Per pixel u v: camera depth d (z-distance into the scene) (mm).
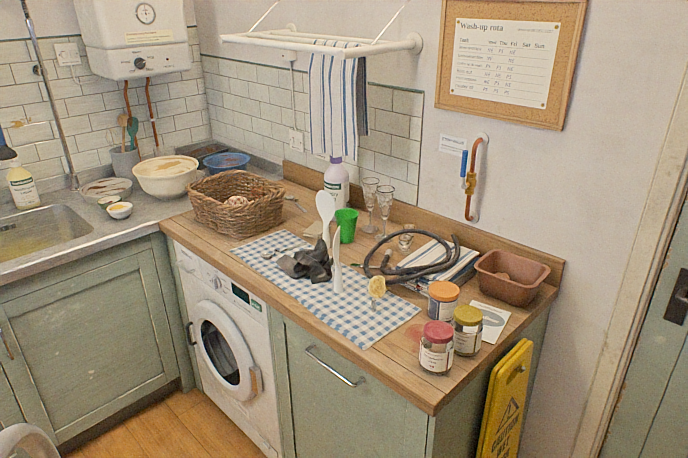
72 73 2018
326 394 1426
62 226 2030
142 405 2159
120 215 1825
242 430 2040
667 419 1330
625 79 1128
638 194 1190
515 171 1403
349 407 1357
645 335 1295
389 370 1121
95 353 1871
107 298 1834
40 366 1735
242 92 2241
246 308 1603
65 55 1975
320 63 1507
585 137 1234
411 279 1346
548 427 1630
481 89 1378
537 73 1252
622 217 1235
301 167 2091
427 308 1330
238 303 1635
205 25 2293
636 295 1255
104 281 1797
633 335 1305
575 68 1197
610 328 1335
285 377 1567
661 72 1074
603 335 1378
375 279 1384
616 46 1119
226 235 1716
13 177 1883
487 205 1509
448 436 1183
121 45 1880
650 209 1164
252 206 1643
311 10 1769
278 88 2042
